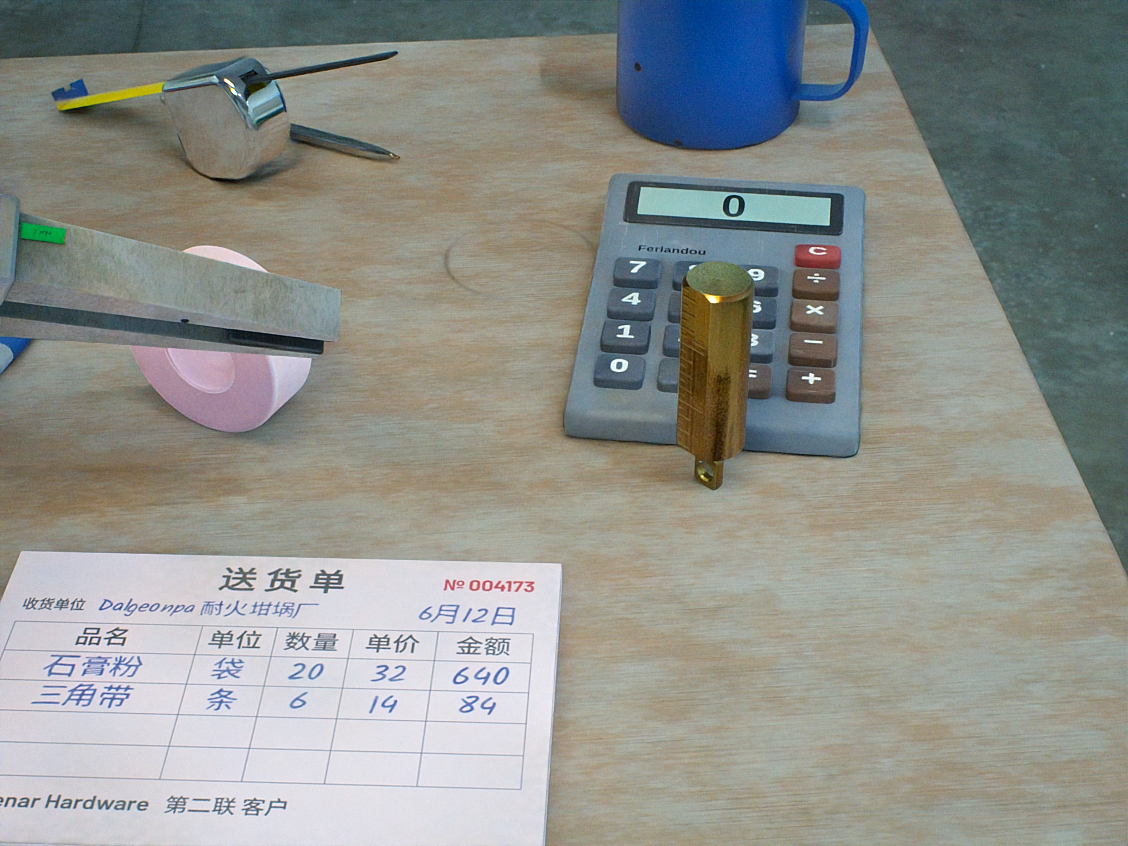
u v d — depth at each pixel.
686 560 0.673
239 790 0.580
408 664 0.623
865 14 0.878
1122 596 0.657
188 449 0.725
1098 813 0.580
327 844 0.563
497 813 0.572
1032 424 0.735
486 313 0.797
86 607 0.645
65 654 0.627
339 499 0.701
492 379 0.760
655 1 0.868
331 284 0.816
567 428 0.727
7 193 0.878
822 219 0.814
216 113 0.857
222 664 0.623
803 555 0.675
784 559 0.673
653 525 0.688
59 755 0.592
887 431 0.732
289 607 0.645
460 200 0.871
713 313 0.646
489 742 0.595
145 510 0.697
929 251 0.834
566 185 0.881
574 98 0.949
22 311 0.596
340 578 0.656
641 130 0.913
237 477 0.712
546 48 0.993
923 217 0.857
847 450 0.715
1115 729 0.608
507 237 0.845
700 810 0.582
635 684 0.625
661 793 0.587
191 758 0.591
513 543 0.681
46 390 0.756
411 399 0.750
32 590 0.652
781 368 0.740
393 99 0.949
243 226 0.854
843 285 0.783
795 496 0.701
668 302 0.775
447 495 0.703
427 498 0.701
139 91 0.897
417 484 0.708
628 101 0.914
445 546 0.680
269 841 0.564
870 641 0.640
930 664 0.631
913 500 0.699
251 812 0.573
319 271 0.824
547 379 0.760
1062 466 0.714
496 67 0.976
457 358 0.772
